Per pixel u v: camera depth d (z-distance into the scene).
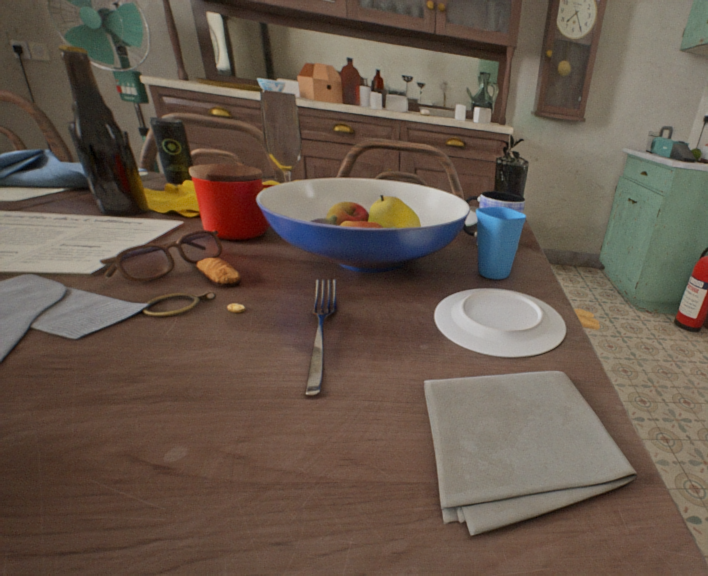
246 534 0.217
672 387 1.680
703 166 1.953
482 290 0.538
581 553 0.232
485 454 0.281
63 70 2.083
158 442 0.262
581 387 0.378
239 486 0.241
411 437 0.295
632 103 2.437
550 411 0.331
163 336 0.363
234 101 1.803
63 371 0.308
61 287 0.407
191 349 0.351
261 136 1.020
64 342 0.339
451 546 0.225
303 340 0.386
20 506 0.215
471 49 2.180
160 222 0.604
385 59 2.158
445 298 0.511
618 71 2.346
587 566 0.225
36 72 2.075
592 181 2.639
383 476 0.261
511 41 1.954
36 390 0.288
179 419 0.281
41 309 0.369
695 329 2.179
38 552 0.197
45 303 0.378
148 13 2.011
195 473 0.245
